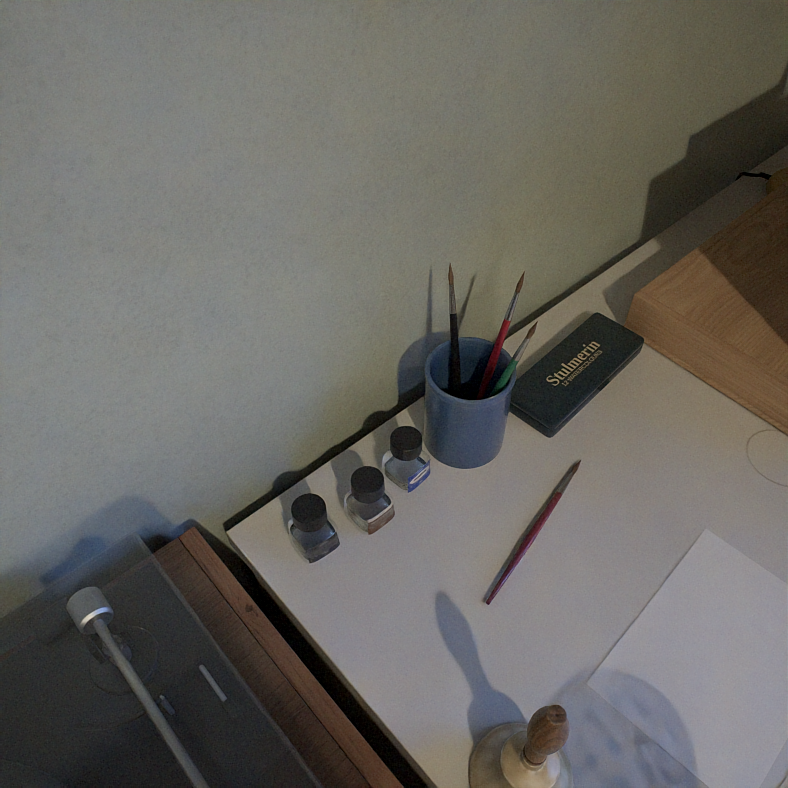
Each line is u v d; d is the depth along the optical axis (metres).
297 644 0.774
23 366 0.459
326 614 0.633
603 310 0.903
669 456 0.749
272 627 0.584
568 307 0.907
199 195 0.477
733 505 0.708
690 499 0.713
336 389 0.726
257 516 0.701
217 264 0.523
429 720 0.572
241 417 0.647
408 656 0.608
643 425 0.778
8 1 0.335
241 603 0.598
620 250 1.021
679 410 0.792
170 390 0.565
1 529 0.525
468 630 0.623
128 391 0.535
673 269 0.862
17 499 0.520
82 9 0.360
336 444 0.790
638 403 0.799
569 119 0.732
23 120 0.372
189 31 0.406
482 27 0.567
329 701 0.544
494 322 0.880
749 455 0.750
